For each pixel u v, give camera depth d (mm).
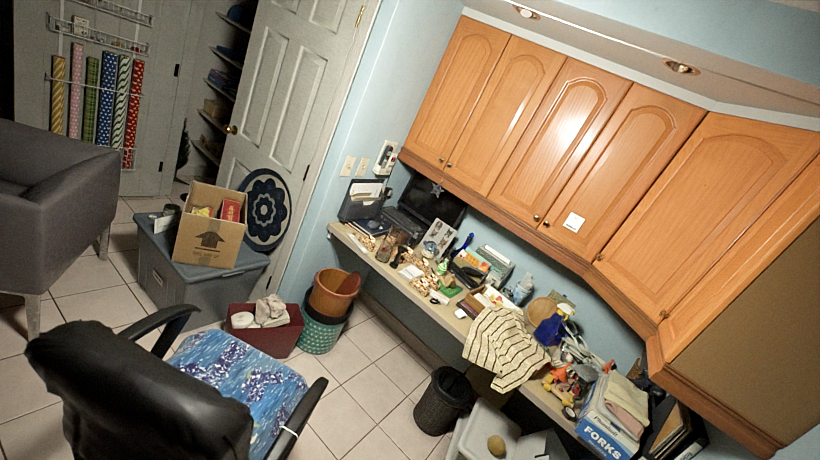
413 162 2109
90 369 637
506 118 1782
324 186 1857
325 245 2123
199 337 1296
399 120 1979
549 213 1726
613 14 1107
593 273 1646
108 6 1994
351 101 1695
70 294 1854
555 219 1715
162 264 1841
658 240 1393
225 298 2014
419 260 2034
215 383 1157
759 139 1189
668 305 1282
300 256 2023
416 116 2075
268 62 1976
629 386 1529
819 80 896
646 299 1363
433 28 1761
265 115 2050
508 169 1806
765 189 1124
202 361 1201
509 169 1804
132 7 2138
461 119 1908
